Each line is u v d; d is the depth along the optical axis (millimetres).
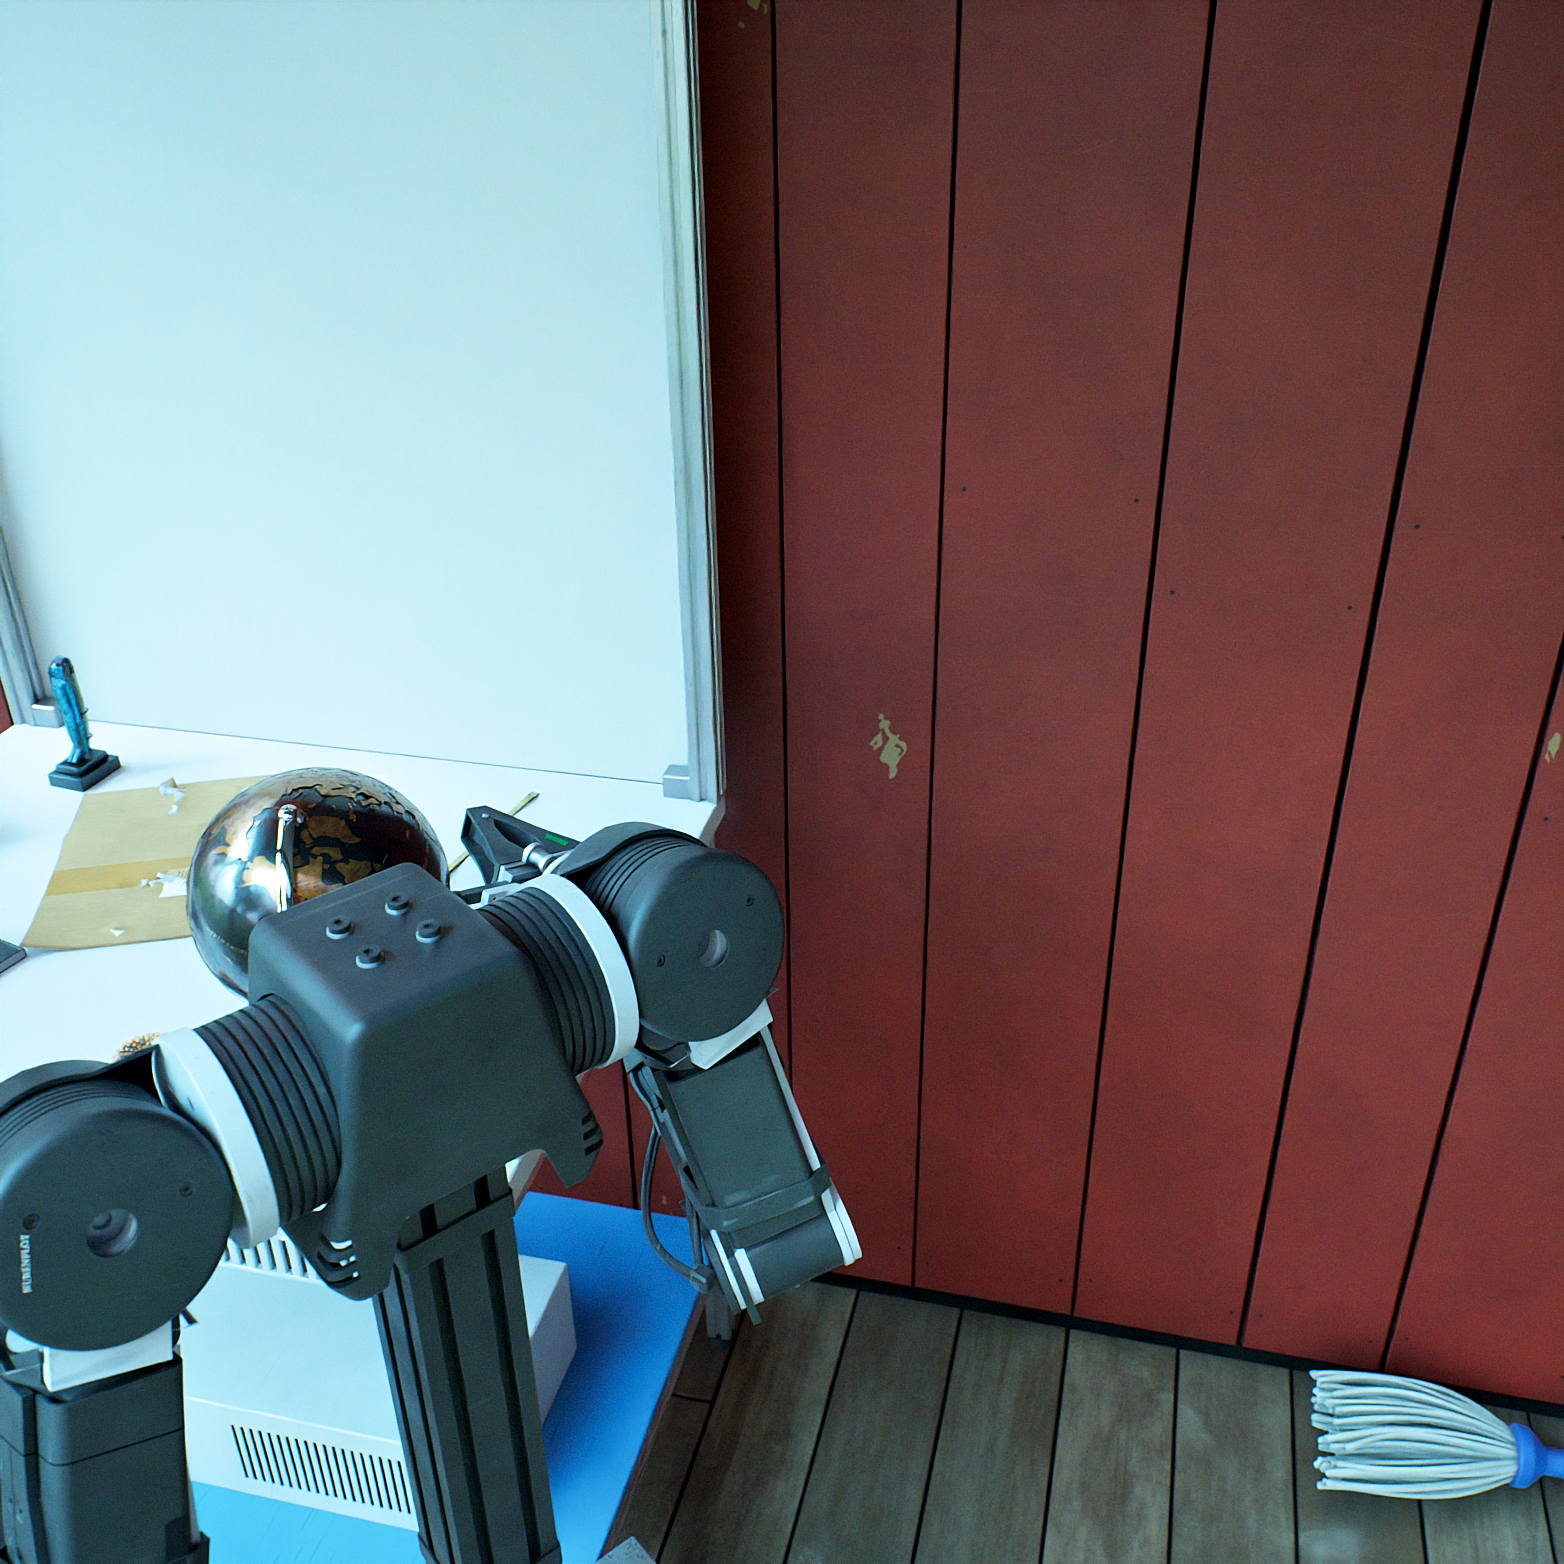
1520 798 1571
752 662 1713
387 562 1641
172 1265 658
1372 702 1561
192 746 1783
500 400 1521
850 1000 1905
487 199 1427
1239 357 1433
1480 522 1451
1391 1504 1847
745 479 1611
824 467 1583
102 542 1716
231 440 1614
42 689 1834
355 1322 1646
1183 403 1465
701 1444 1933
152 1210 651
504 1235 815
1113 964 1786
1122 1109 1883
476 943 722
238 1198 681
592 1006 769
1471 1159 1795
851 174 1439
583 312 1458
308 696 1750
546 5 1334
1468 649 1511
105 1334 644
